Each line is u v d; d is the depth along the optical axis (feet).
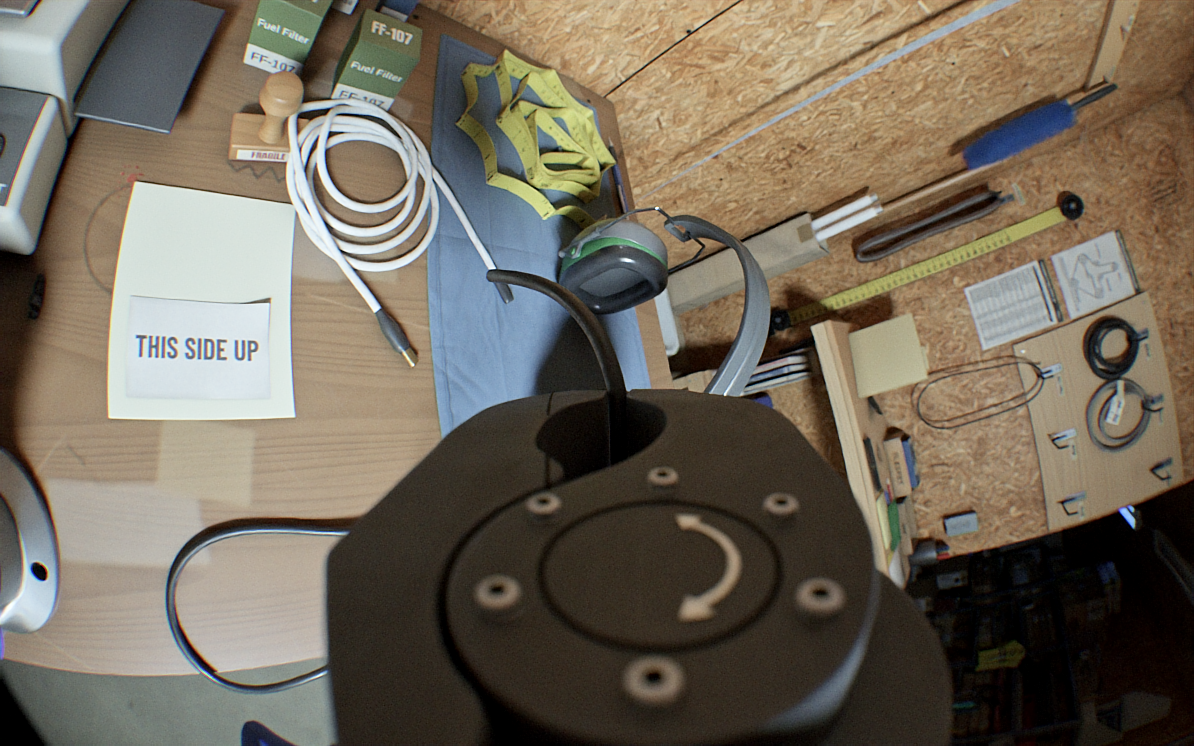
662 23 1.754
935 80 2.413
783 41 1.975
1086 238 3.449
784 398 5.493
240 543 0.518
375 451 0.832
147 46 0.459
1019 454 3.683
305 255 0.833
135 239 0.485
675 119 2.447
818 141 2.962
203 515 0.478
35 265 0.262
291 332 0.761
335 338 0.843
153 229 0.525
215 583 0.438
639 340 1.710
